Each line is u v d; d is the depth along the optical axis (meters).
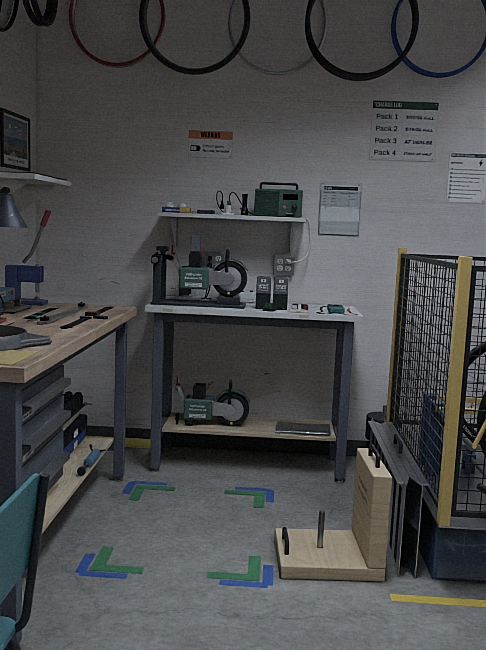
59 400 2.490
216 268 3.695
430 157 3.897
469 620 2.420
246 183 3.972
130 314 3.387
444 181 3.914
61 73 3.944
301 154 3.935
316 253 4.004
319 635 2.292
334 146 3.920
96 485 3.520
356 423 4.122
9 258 3.676
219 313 3.573
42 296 4.119
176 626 2.310
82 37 3.913
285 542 2.739
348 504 3.409
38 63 3.944
